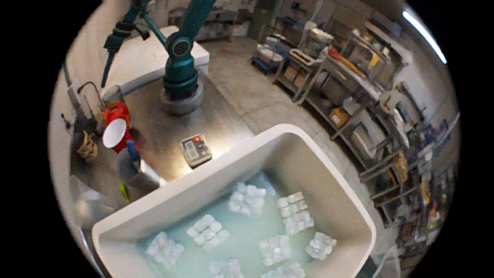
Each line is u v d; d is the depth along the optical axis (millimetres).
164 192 132
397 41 1048
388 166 1080
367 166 1414
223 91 1761
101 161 227
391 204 1218
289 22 3091
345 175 1507
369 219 167
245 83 1963
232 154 182
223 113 437
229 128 412
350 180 1484
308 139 229
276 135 216
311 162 230
